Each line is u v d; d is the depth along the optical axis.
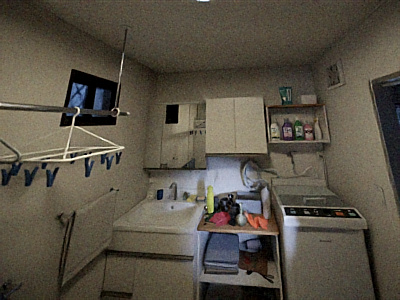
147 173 1.859
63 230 0.996
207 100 1.778
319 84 1.773
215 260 1.325
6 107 0.537
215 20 1.088
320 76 1.742
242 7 0.970
